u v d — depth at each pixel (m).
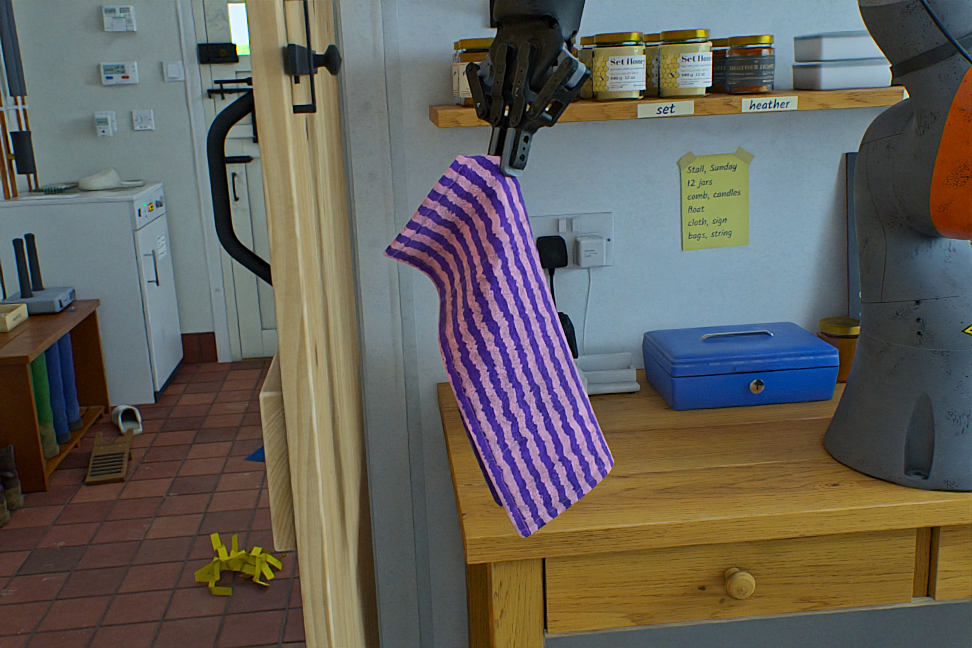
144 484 3.232
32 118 4.249
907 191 1.098
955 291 1.126
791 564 1.137
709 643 1.753
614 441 1.301
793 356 1.394
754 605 1.145
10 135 3.869
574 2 0.803
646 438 1.307
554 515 0.886
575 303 1.571
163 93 4.277
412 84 1.461
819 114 1.535
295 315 0.684
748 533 1.081
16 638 2.367
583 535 1.062
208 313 4.533
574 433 0.882
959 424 1.114
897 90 1.300
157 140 4.323
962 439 1.113
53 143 4.282
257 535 2.837
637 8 1.467
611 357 1.517
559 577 1.111
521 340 0.838
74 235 3.842
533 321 0.845
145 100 4.277
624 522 1.070
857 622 1.772
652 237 1.557
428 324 1.555
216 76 4.272
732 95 1.343
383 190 1.490
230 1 4.211
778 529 1.083
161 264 4.216
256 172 4.405
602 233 1.537
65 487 3.236
